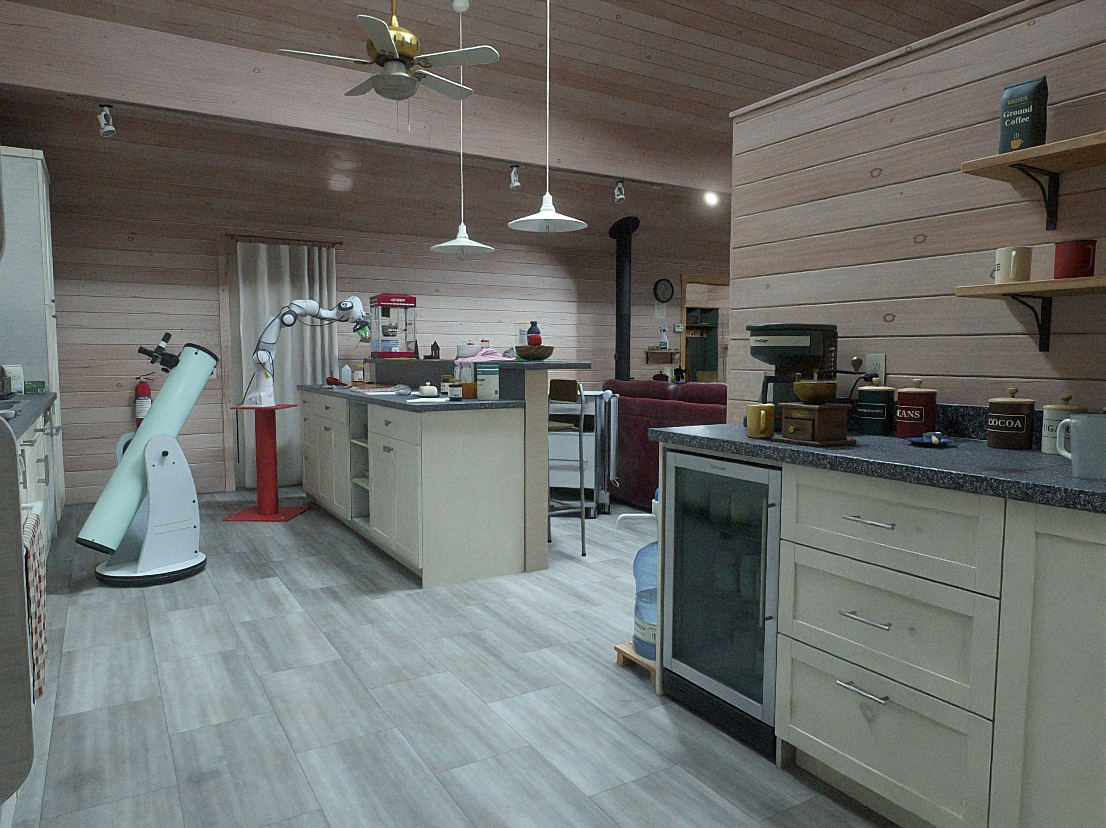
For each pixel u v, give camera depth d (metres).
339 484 4.896
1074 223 1.938
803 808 1.918
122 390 5.804
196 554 4.016
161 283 5.898
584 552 4.289
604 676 2.698
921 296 2.310
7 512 0.629
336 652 2.907
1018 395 2.074
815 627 1.948
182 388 3.960
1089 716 1.410
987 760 1.572
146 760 2.134
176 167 5.473
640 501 5.490
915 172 2.306
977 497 1.568
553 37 5.282
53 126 4.902
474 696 2.538
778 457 2.002
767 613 2.118
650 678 2.639
